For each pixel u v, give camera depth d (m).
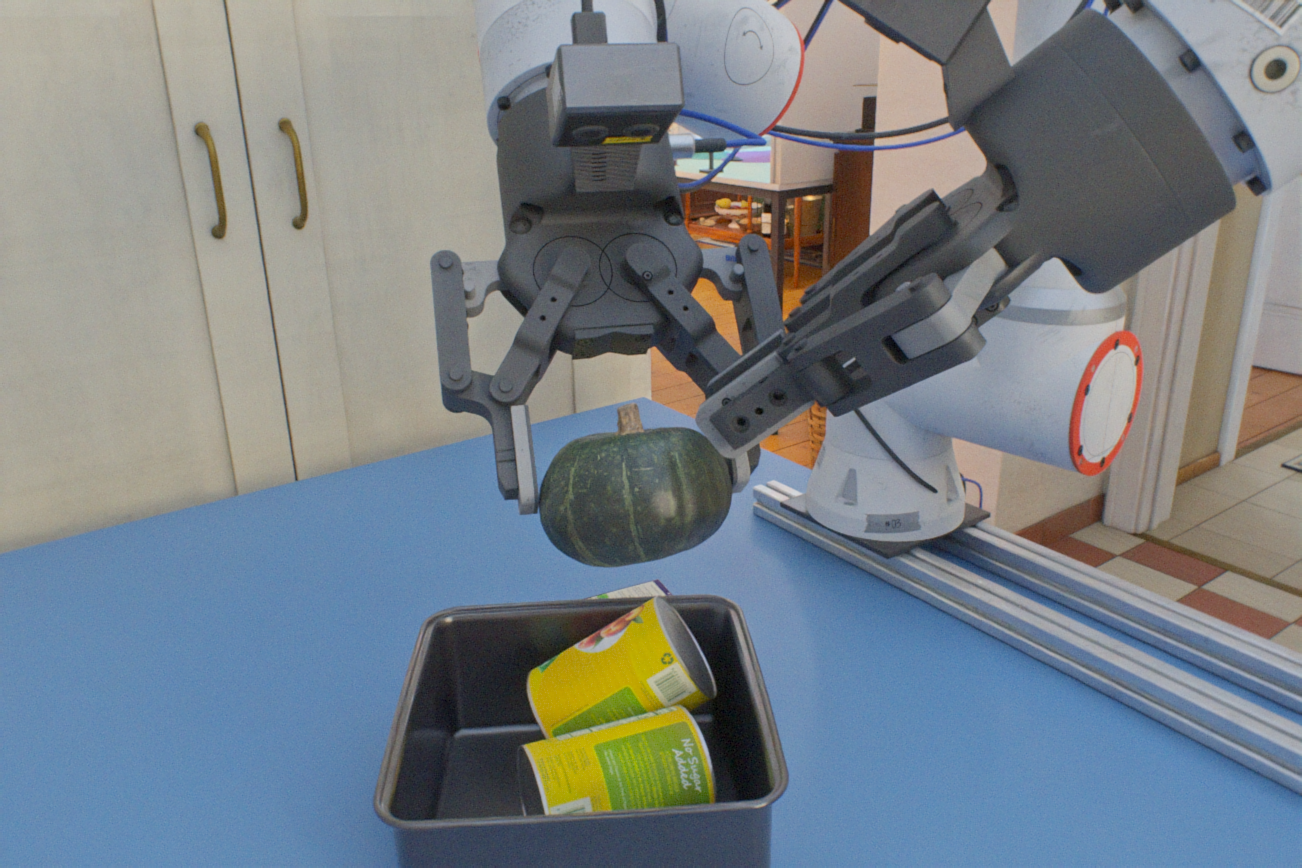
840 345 0.308
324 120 1.199
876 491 0.928
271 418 1.252
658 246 0.422
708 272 0.432
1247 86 0.272
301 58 1.167
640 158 0.408
